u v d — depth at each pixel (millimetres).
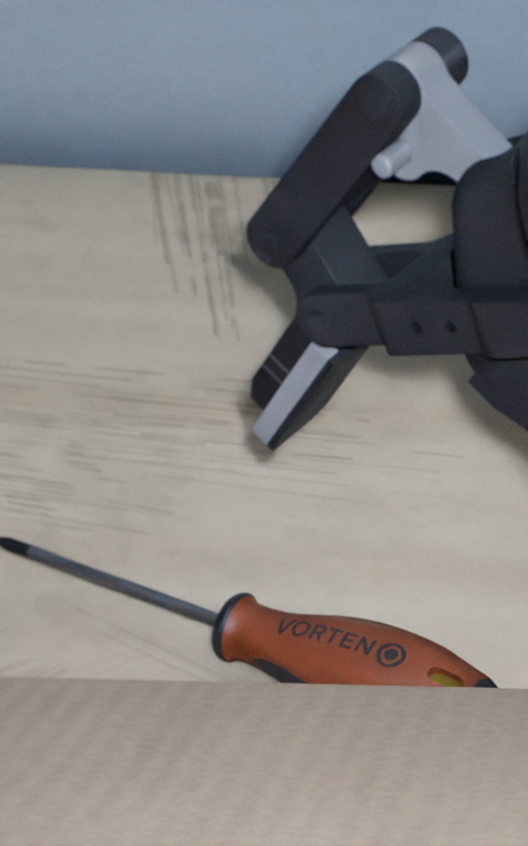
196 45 702
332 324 511
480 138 475
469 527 637
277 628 593
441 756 435
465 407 663
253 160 733
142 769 429
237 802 412
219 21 694
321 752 438
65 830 400
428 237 705
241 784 421
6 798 415
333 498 646
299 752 438
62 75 717
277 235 504
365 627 586
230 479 652
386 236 706
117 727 452
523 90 700
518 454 652
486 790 418
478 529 637
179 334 686
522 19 680
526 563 629
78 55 710
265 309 691
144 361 681
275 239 505
